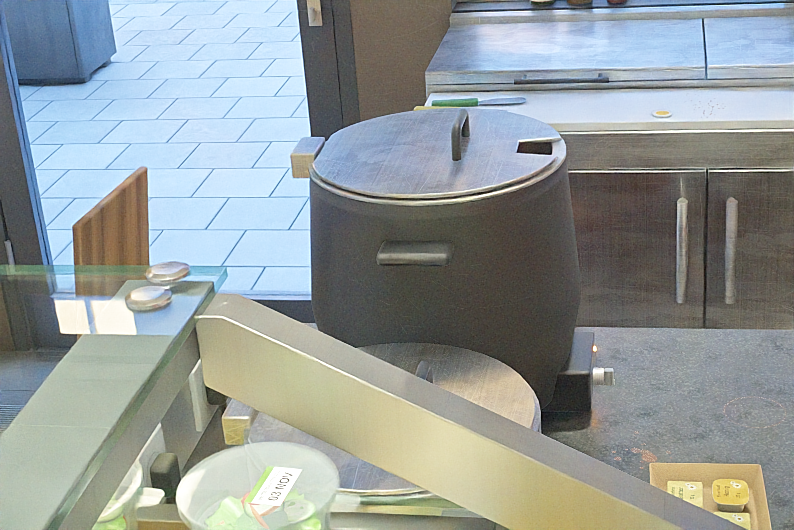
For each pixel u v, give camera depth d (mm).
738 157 2752
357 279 1554
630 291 2915
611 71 2951
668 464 1537
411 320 1539
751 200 2784
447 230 1498
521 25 3312
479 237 1506
